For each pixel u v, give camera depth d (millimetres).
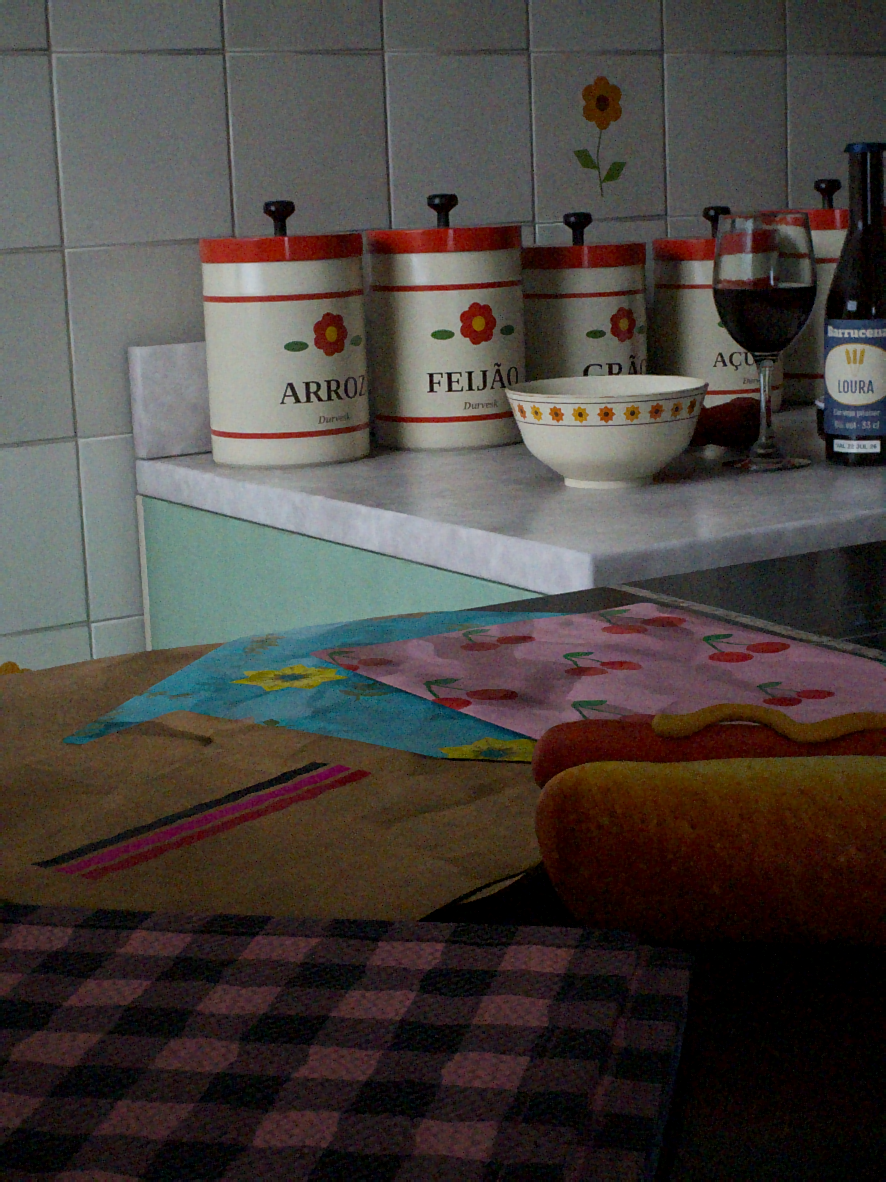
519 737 636
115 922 447
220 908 493
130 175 1649
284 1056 374
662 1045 382
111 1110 354
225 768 614
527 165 1850
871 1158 361
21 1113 354
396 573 1350
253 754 626
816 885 439
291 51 1710
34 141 1602
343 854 531
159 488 1646
